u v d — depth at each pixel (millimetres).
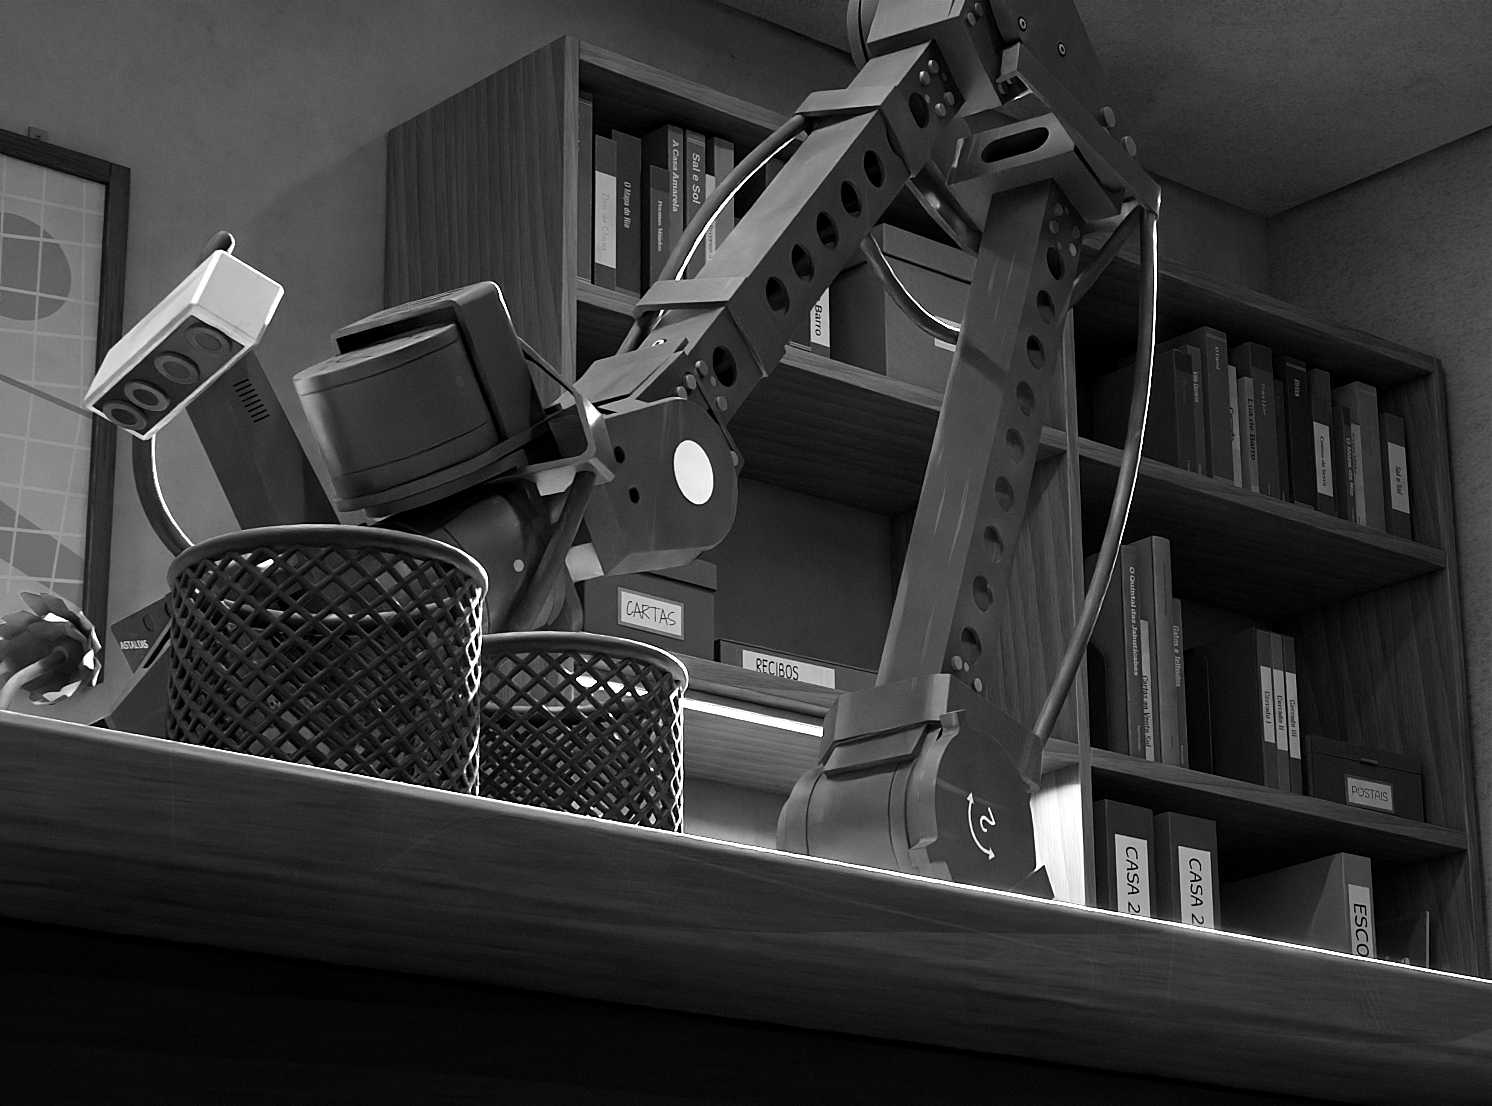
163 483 3464
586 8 4039
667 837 813
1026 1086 960
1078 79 1632
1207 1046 962
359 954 803
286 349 3612
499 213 3607
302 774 745
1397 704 4476
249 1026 788
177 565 921
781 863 836
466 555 934
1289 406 4373
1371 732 4495
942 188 1667
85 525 3375
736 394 1380
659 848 809
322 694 895
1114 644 4041
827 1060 910
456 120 3695
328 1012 804
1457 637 4444
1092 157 1639
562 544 1220
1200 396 4264
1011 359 1579
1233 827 4185
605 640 1010
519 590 1220
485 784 991
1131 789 3997
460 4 3901
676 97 3694
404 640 909
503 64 3925
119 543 3411
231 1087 781
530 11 3975
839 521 4115
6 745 695
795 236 1441
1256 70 4395
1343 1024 970
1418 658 4468
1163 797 4038
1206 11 4240
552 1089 844
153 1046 770
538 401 1248
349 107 3751
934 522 1534
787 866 837
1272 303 4340
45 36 3496
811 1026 907
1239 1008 941
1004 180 1652
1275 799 4109
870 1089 918
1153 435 4229
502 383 1231
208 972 784
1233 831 4203
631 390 1303
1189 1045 959
